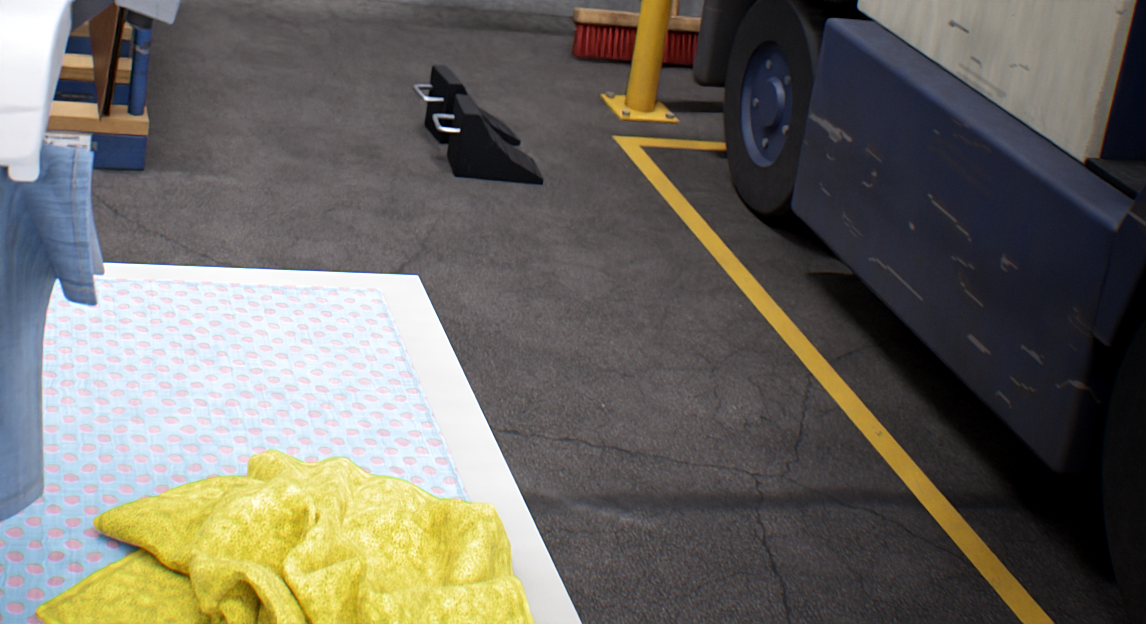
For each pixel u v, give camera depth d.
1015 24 2.872
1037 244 2.610
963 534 2.589
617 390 2.860
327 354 1.652
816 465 2.723
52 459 1.407
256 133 3.724
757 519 2.543
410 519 1.372
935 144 2.908
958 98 2.921
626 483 2.583
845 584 2.414
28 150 0.906
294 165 3.583
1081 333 2.492
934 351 2.872
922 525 2.598
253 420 1.513
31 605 1.225
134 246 3.096
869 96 3.135
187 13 4.461
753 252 3.519
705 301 3.253
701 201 3.749
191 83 3.961
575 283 3.240
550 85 4.360
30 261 1.070
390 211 3.431
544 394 2.808
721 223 3.644
